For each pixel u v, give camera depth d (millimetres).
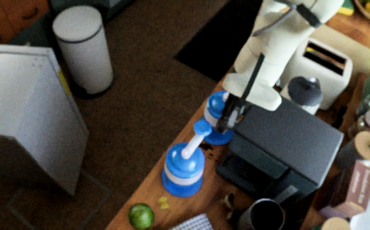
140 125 2050
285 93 907
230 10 2753
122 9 2655
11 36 1703
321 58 1011
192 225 803
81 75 1949
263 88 440
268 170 729
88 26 1694
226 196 877
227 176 921
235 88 434
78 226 1660
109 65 2075
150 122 2068
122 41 2456
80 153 1815
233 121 513
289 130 705
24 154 1177
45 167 1315
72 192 1711
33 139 1178
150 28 2557
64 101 1483
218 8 2764
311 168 655
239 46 2505
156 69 2318
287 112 732
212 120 916
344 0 1002
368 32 966
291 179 691
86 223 1673
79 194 1763
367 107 872
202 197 916
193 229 798
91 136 1979
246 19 2700
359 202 644
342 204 662
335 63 1002
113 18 2602
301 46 1033
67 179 1615
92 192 1777
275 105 436
